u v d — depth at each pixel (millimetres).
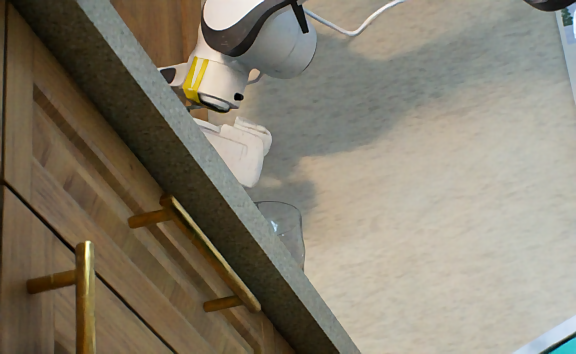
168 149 1153
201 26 1910
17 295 879
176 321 1153
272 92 2338
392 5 1847
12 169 914
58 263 951
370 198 2187
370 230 2161
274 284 1370
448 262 2096
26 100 961
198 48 2009
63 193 986
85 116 1061
